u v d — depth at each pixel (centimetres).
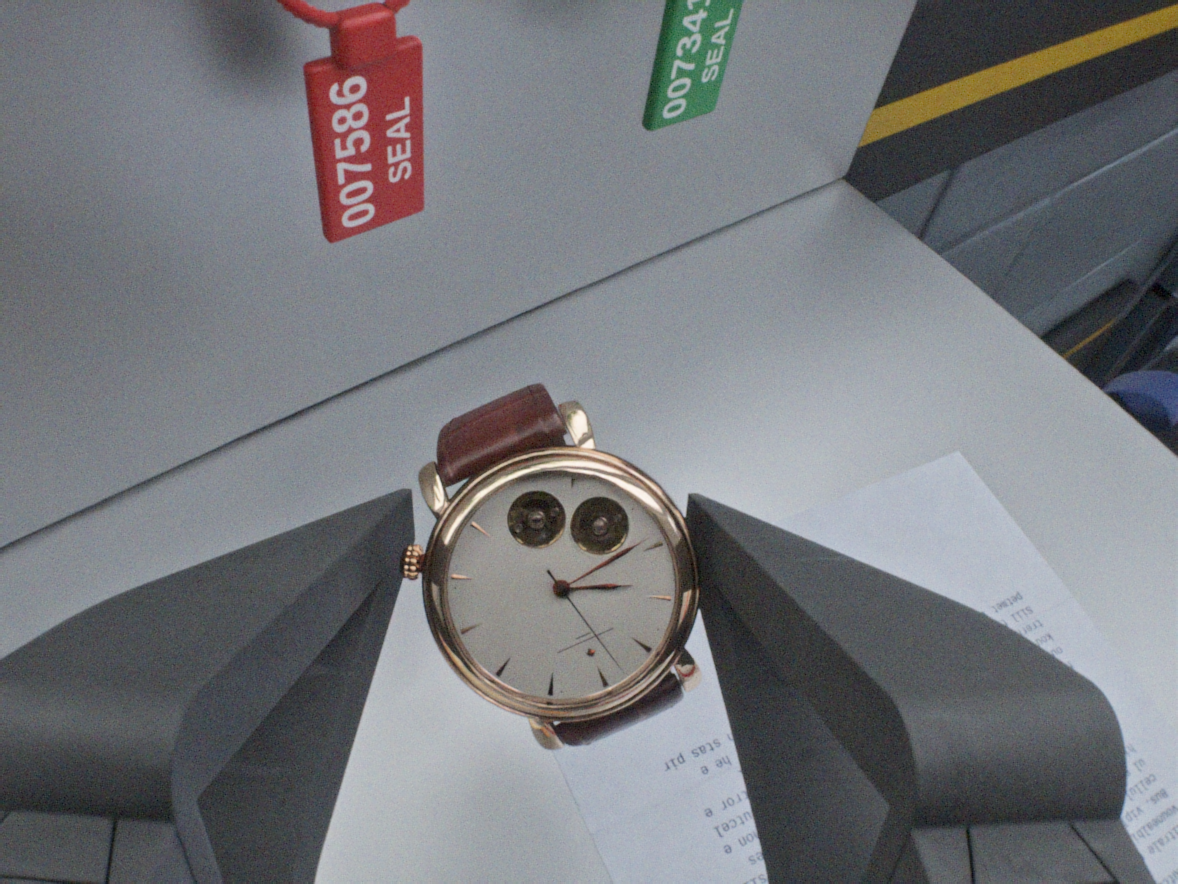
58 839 6.7
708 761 22.5
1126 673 25.5
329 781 10.9
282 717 11.1
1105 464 30.4
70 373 20.9
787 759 11.0
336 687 11.5
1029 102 49.9
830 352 31.9
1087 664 25.5
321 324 25.2
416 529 25.6
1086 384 32.7
